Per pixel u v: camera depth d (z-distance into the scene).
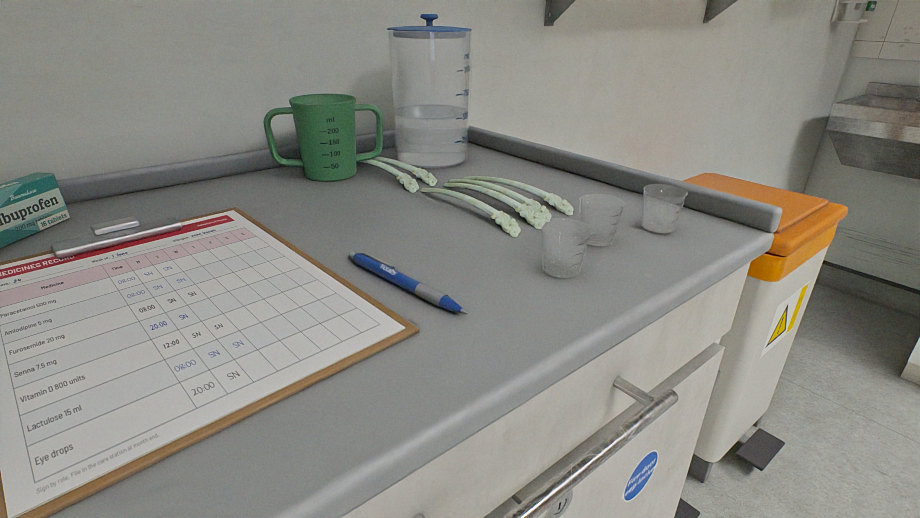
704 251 0.467
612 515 0.535
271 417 0.273
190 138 0.639
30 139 0.542
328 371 0.303
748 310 1.140
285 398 0.286
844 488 1.366
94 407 0.272
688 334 0.484
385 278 0.408
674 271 0.430
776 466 1.429
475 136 0.813
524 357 0.322
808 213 1.166
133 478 0.237
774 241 1.054
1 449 0.246
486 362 0.317
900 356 1.894
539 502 0.307
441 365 0.314
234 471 0.241
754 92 1.635
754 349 1.176
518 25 0.913
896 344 1.962
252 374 0.297
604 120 1.178
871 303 2.235
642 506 0.594
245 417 0.271
